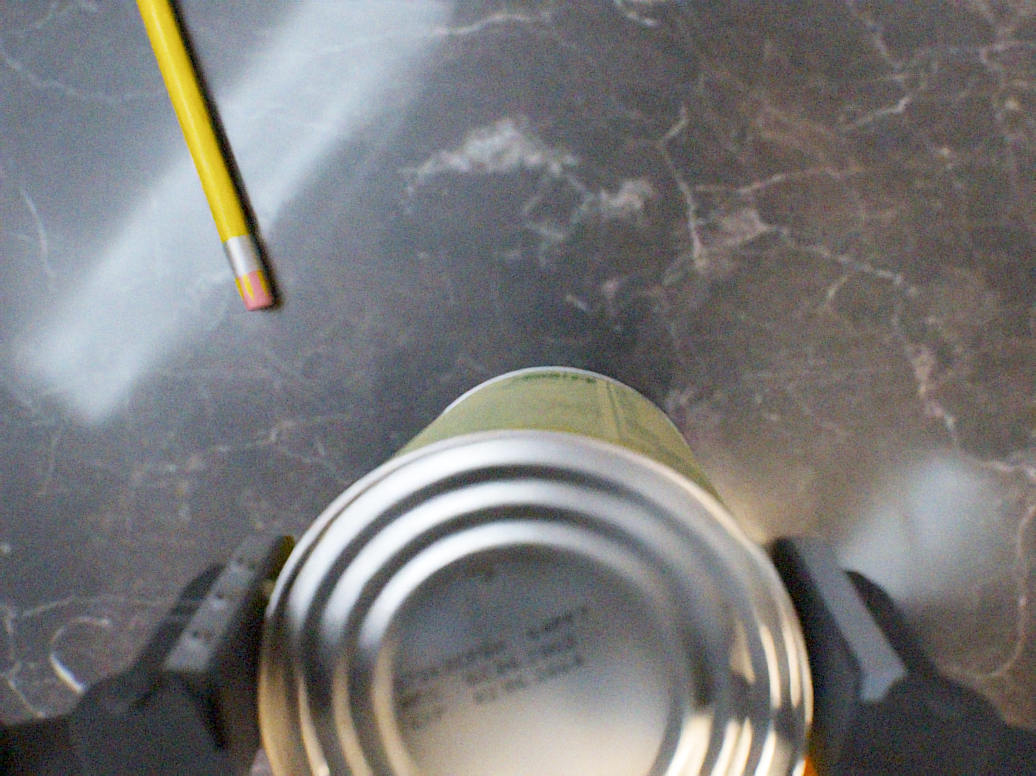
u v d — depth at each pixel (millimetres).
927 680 104
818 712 120
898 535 216
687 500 119
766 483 217
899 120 206
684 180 211
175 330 224
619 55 210
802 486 217
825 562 132
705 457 218
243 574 129
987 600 216
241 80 217
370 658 124
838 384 214
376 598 124
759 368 215
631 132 211
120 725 97
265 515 227
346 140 216
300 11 214
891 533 216
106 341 226
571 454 120
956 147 206
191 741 95
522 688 124
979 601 216
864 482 215
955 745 94
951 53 204
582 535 121
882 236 209
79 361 227
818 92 207
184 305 223
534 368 219
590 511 120
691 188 212
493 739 125
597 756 124
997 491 213
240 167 219
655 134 211
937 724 97
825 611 120
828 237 210
